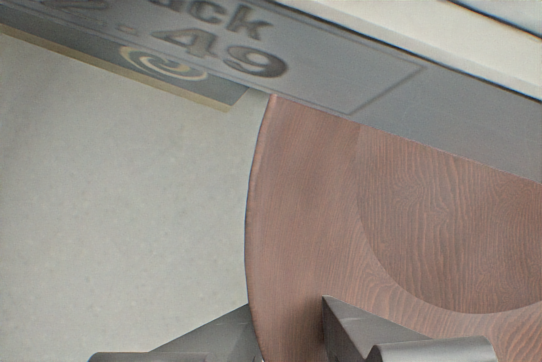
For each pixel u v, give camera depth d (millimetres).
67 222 310
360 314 188
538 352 257
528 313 260
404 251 236
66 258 310
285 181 185
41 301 307
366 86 100
